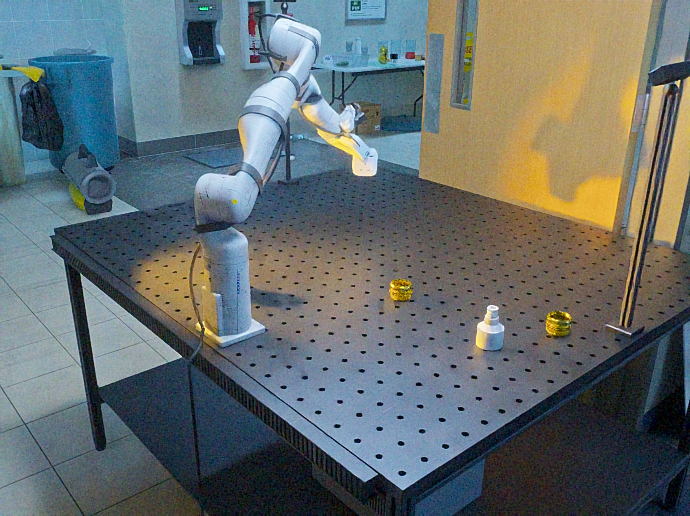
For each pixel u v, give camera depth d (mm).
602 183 2168
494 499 1796
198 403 2197
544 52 2277
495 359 1333
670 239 2080
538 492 1822
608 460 1948
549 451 1984
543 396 1213
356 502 1728
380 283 1670
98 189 4607
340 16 7300
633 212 2152
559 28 2204
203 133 6642
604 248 1908
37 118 4885
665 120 1268
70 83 4989
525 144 2433
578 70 2168
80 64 4946
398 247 1902
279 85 1388
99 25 6145
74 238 1948
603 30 2059
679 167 2006
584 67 2146
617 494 1817
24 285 3592
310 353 1348
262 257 1823
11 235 4304
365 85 7828
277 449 1982
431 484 1068
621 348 1377
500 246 1916
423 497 1051
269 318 1489
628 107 2033
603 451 1986
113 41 6094
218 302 1352
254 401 1217
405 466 1033
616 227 2175
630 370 2298
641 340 1429
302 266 1767
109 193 4683
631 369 2295
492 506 1771
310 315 1504
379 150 6630
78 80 5001
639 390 2290
